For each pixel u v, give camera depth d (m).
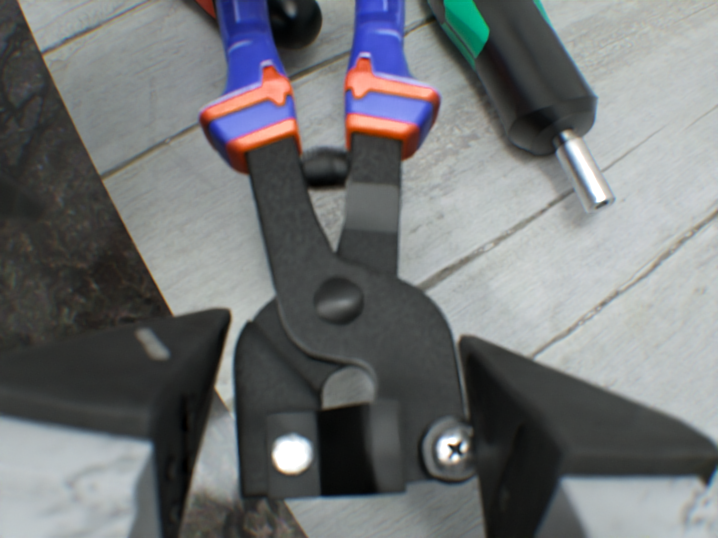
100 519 0.057
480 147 0.227
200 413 0.096
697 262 0.212
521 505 0.080
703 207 0.221
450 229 0.212
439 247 0.210
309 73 0.237
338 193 0.216
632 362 0.196
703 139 0.234
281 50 0.242
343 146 0.224
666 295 0.206
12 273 0.202
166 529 0.073
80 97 0.230
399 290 0.121
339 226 0.211
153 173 0.217
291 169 0.131
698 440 0.073
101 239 0.208
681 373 0.195
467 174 0.222
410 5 0.255
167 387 0.072
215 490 0.177
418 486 0.178
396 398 0.114
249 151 0.133
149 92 0.231
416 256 0.208
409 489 0.178
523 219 0.215
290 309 0.119
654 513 0.064
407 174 0.220
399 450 0.103
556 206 0.218
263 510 0.176
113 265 0.205
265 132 0.132
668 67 0.249
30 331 0.194
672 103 0.241
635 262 0.210
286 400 0.113
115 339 0.088
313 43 0.244
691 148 0.232
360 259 0.129
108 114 0.227
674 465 0.070
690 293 0.206
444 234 0.212
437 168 0.222
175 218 0.210
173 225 0.209
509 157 0.225
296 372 0.116
